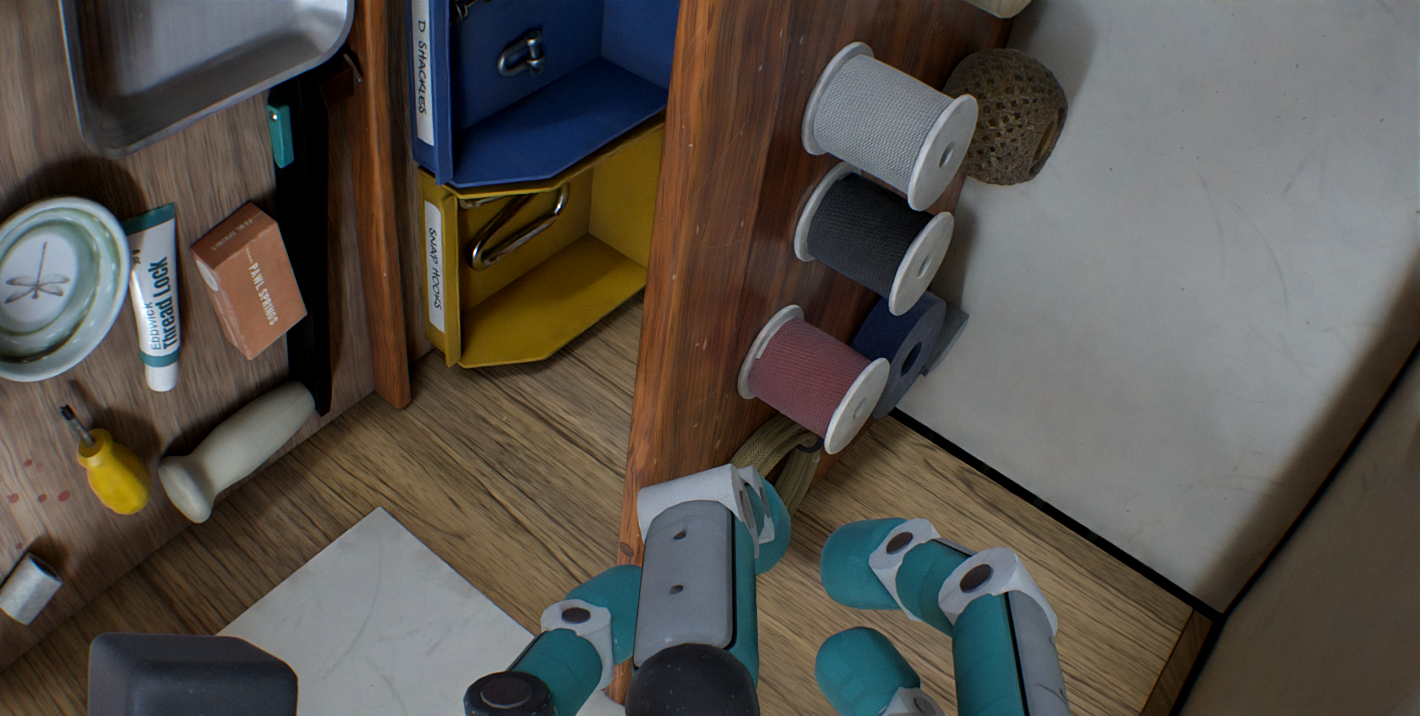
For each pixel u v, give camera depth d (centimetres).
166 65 45.9
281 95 52.4
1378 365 53.3
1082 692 64.5
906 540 23.2
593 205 83.9
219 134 51.2
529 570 66.1
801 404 49.7
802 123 42.1
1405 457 43.5
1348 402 55.7
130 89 44.7
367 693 57.5
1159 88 54.3
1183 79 53.1
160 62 45.5
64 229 44.4
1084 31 55.4
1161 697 64.7
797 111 41.3
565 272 82.3
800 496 64.5
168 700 11.4
